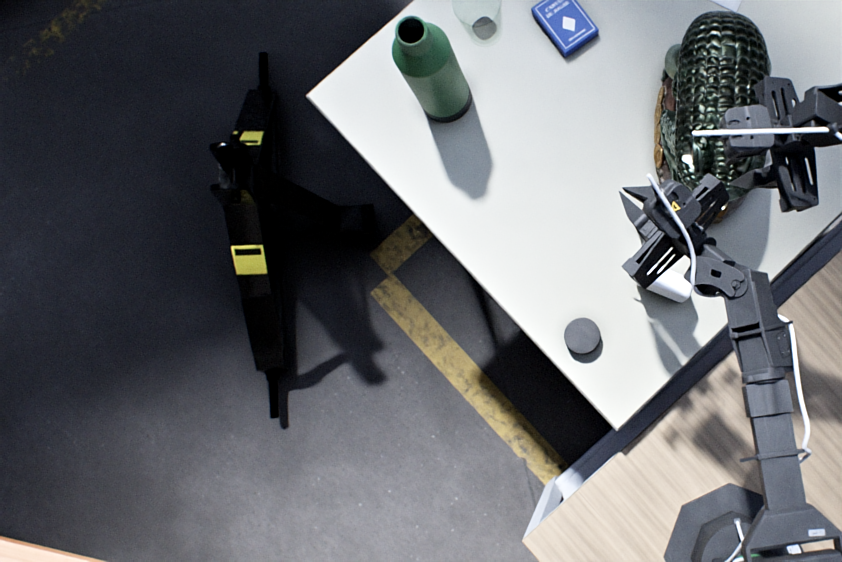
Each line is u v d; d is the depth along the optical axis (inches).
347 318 74.56
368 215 72.69
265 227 67.36
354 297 74.80
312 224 71.35
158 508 72.42
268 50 77.69
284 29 77.95
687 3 47.69
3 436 73.14
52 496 72.50
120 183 76.06
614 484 47.20
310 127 76.76
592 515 46.98
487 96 46.97
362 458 73.03
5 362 73.97
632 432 67.55
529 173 46.42
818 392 47.87
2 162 76.30
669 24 47.53
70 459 72.92
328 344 74.27
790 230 46.05
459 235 45.97
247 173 56.92
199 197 75.91
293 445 73.15
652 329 45.35
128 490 72.60
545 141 46.65
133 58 77.58
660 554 46.72
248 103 69.76
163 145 76.52
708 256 33.38
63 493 72.54
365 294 74.84
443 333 74.40
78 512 72.34
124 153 76.42
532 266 45.77
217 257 75.22
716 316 45.45
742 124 30.18
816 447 47.48
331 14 78.14
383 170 46.42
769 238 46.00
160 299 74.73
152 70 77.43
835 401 47.81
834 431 47.59
